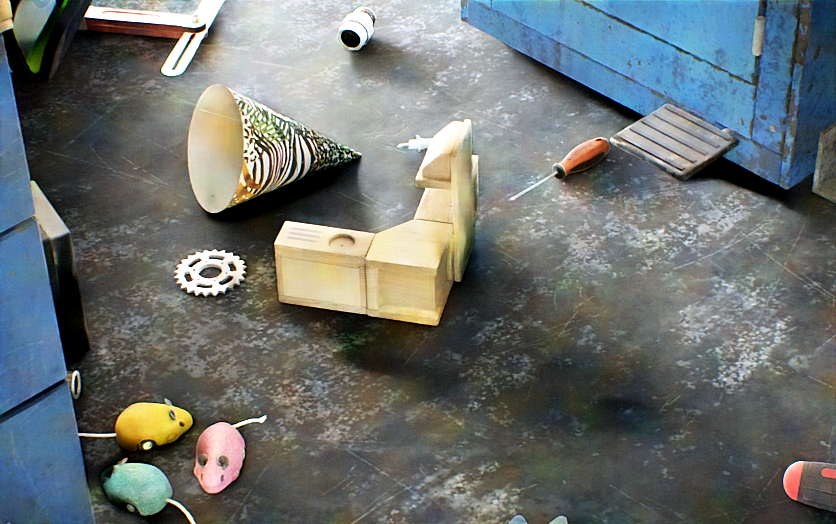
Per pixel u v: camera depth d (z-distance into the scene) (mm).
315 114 2063
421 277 1752
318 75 2126
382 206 1926
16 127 1207
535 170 1971
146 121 2059
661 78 1955
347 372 1725
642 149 1827
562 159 1985
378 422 1671
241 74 2131
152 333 1775
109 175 1980
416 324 1777
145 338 1769
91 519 1437
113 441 1659
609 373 1716
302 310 1797
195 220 1914
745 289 1808
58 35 2029
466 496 1596
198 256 1860
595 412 1676
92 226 1910
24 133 2046
